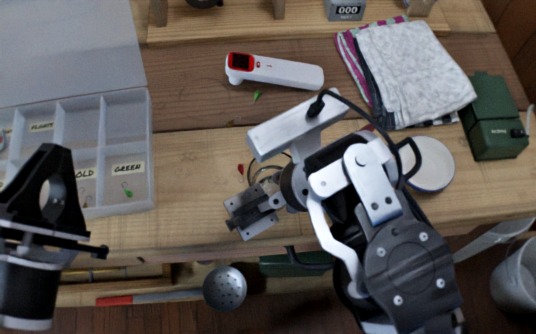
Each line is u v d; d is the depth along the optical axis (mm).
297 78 615
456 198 567
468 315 1302
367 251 269
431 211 558
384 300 261
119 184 563
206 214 548
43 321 308
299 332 1275
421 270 269
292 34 672
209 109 619
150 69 650
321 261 1025
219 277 1156
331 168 293
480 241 1112
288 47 675
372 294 261
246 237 432
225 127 611
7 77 641
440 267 270
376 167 288
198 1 648
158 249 534
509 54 1044
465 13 731
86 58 659
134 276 1148
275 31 668
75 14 703
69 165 348
